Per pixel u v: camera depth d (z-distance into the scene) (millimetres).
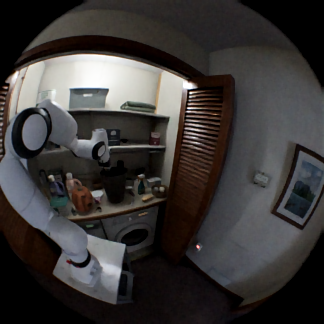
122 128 1345
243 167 613
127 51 372
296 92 176
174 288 649
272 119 399
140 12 208
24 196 84
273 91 334
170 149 1268
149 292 577
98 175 1292
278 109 345
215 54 591
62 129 220
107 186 833
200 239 926
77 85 822
